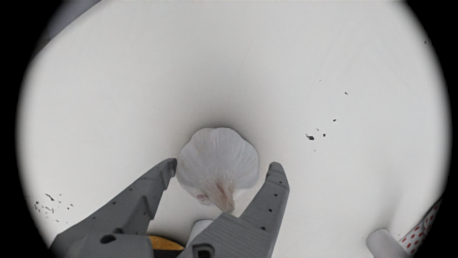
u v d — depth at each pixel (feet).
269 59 0.386
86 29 0.368
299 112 0.418
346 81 0.395
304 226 0.512
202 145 0.327
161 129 0.434
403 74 0.386
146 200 0.272
